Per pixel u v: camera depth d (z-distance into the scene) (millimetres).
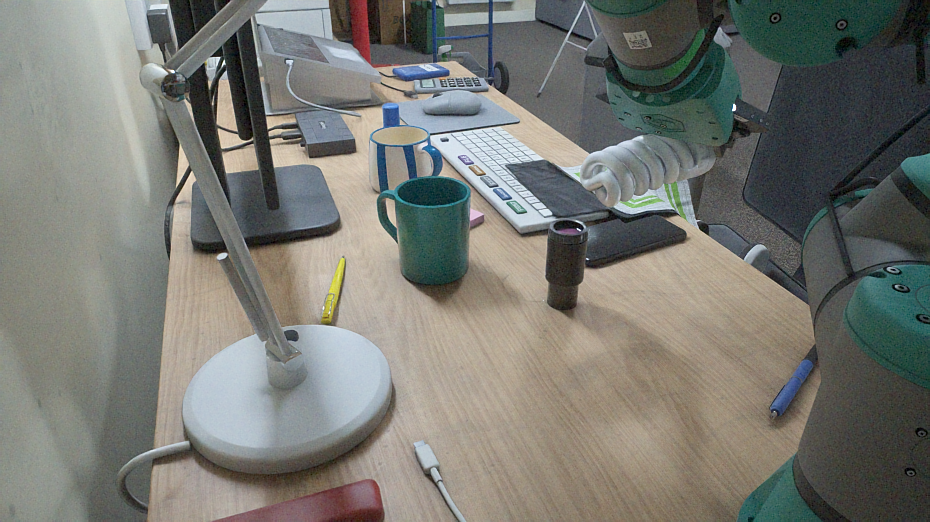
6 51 496
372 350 577
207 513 449
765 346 611
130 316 758
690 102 492
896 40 265
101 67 842
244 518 393
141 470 684
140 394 740
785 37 259
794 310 663
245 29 519
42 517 412
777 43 261
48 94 586
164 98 381
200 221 808
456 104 1196
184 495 462
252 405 512
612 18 388
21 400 412
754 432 515
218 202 428
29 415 420
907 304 303
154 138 1214
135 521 626
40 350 459
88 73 761
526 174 928
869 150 1070
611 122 2202
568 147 1077
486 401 546
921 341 282
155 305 928
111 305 679
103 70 851
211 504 455
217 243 763
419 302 676
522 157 990
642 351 604
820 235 438
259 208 841
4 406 386
